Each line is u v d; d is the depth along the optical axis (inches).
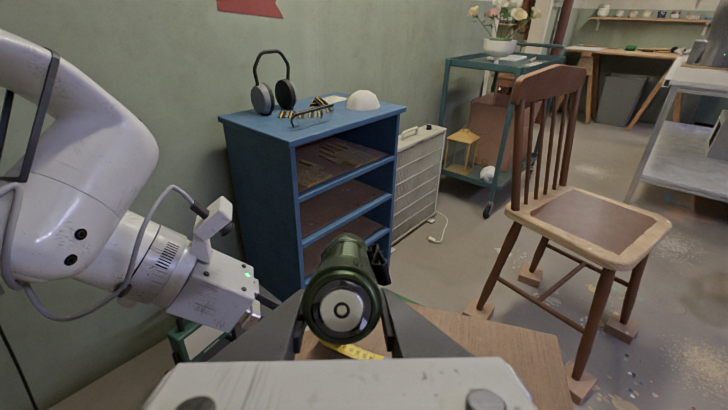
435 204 80.00
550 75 42.45
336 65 58.12
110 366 45.37
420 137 66.25
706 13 134.88
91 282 12.53
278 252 46.45
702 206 89.37
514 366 18.70
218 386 2.31
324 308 4.37
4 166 31.75
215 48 42.47
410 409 2.15
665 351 50.40
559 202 48.20
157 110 39.83
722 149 92.64
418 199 72.97
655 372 47.39
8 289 34.84
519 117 41.26
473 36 90.53
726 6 86.61
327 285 4.44
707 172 85.51
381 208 58.35
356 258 5.40
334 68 57.99
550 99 90.53
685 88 73.59
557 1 126.88
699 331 53.76
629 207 47.46
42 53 9.11
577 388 43.49
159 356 47.78
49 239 9.04
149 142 11.51
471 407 2.09
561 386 17.76
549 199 48.97
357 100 46.88
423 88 80.50
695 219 83.53
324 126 40.40
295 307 4.89
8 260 8.52
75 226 9.54
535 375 18.26
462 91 95.87
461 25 84.24
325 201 53.05
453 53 85.64
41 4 30.24
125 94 37.00
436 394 2.28
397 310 4.84
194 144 44.32
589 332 41.75
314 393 2.26
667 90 149.72
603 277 39.41
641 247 39.33
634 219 44.64
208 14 40.64
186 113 42.35
